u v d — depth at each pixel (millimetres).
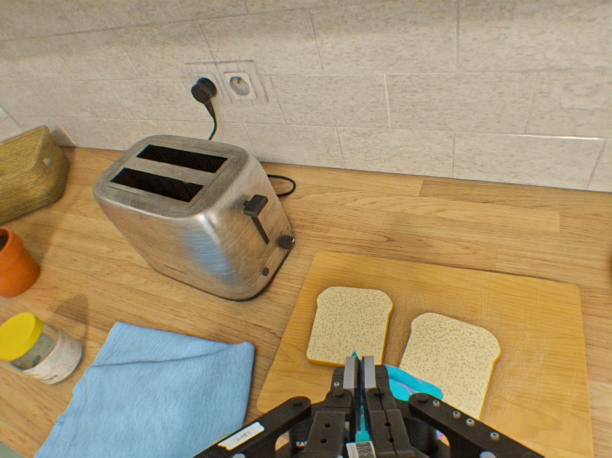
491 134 584
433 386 277
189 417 501
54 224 869
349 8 520
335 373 206
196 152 572
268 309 592
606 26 428
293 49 599
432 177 693
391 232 634
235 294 588
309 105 672
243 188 518
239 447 145
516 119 551
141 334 609
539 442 387
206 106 711
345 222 671
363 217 669
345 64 586
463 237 595
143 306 653
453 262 571
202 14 610
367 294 530
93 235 810
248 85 670
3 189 860
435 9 481
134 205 523
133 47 719
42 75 890
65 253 793
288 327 539
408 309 515
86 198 907
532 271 532
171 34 663
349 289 542
